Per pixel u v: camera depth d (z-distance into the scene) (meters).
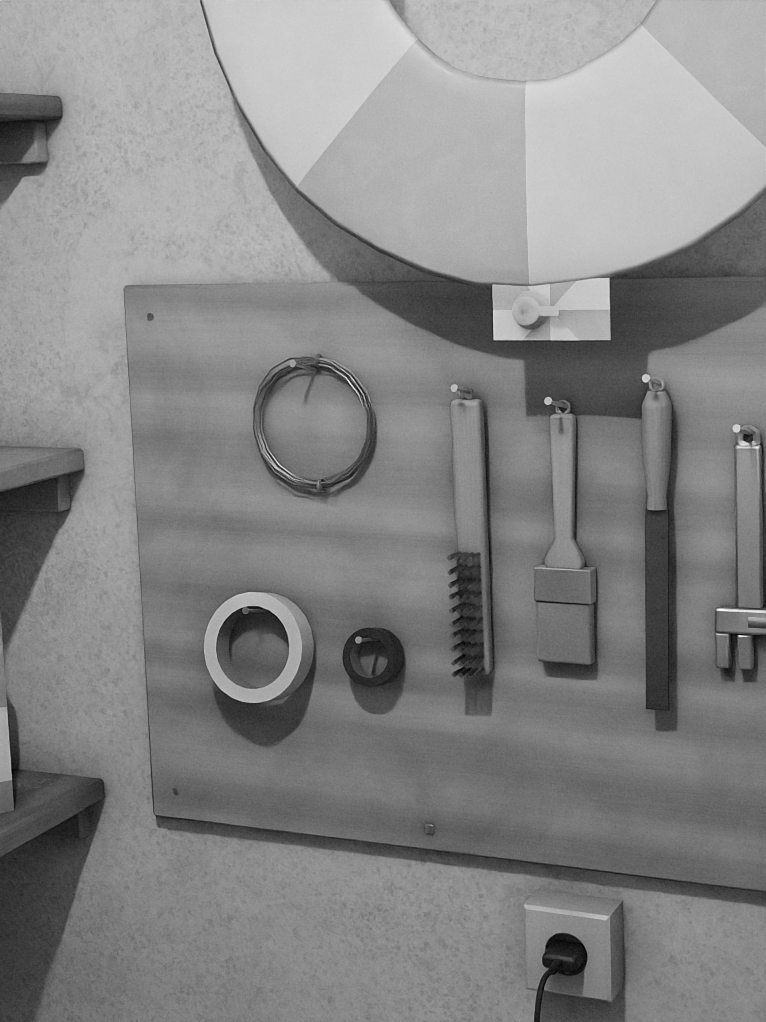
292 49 1.549
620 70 1.439
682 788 1.612
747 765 1.584
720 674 1.580
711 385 1.541
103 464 1.822
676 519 1.573
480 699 1.678
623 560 1.599
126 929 1.907
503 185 1.492
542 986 1.595
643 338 1.558
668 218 1.442
